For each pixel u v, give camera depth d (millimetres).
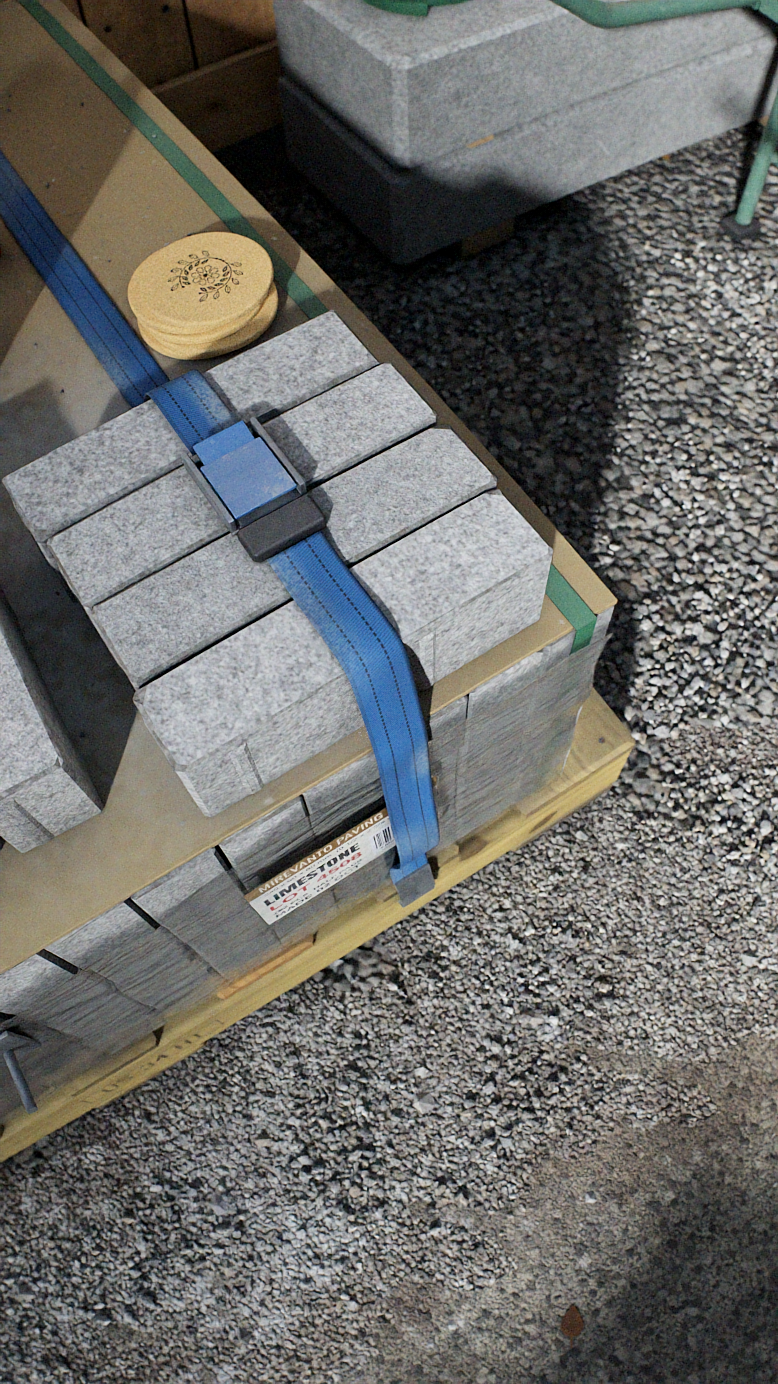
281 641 569
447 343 1341
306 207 1461
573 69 1198
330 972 1019
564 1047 980
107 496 612
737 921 1025
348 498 606
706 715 1114
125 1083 935
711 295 1367
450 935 1028
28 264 810
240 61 1342
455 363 1327
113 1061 865
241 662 565
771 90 1434
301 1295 893
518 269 1397
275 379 644
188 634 572
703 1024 984
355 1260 905
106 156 865
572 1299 883
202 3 1251
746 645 1146
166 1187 931
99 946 636
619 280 1385
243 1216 921
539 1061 973
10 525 703
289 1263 905
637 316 1348
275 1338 877
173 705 555
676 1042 978
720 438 1270
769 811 1073
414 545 591
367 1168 940
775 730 1109
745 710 1121
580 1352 863
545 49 1147
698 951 1014
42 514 608
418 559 588
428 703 640
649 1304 878
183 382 641
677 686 1127
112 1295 894
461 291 1377
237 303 733
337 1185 930
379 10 1111
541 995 999
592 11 960
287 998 1007
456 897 1045
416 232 1305
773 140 1266
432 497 604
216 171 849
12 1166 945
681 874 1046
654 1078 965
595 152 1356
